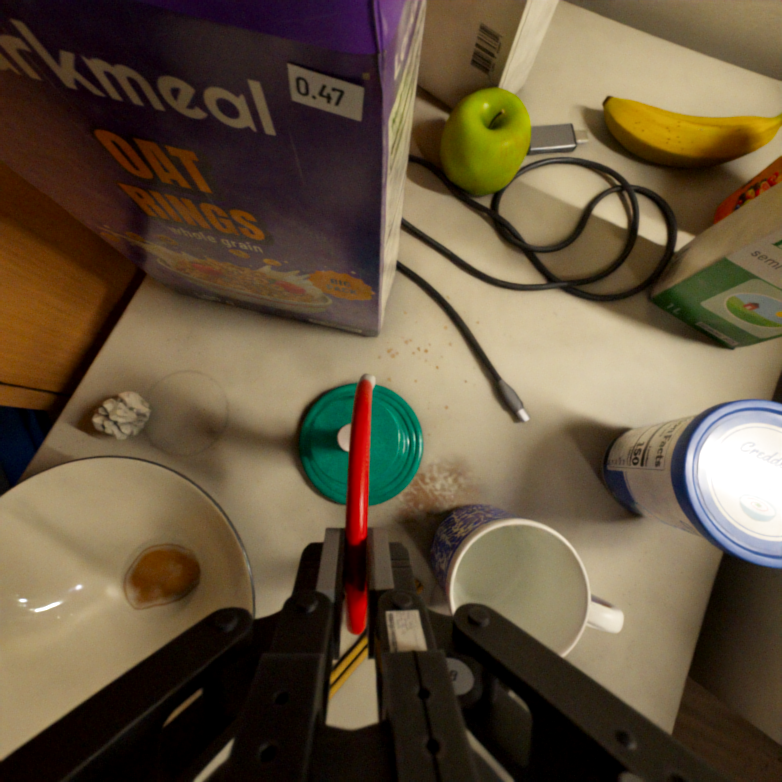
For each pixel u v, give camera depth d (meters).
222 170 0.163
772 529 0.235
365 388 0.183
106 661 0.288
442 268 0.375
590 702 0.079
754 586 0.333
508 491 0.343
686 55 0.417
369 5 0.095
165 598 0.317
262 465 0.343
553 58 0.414
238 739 0.066
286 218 0.190
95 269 0.373
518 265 0.377
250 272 0.269
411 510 0.339
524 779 0.085
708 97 0.410
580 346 0.365
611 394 0.359
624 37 0.420
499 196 0.382
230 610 0.101
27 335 0.340
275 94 0.121
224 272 0.281
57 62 0.130
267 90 0.120
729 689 0.319
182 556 0.322
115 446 0.343
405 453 0.337
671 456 0.256
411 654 0.083
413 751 0.064
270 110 0.127
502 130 0.326
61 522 0.283
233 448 0.345
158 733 0.078
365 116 0.122
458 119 0.328
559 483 0.345
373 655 0.115
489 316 0.368
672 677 0.323
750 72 0.415
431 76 0.384
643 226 0.386
